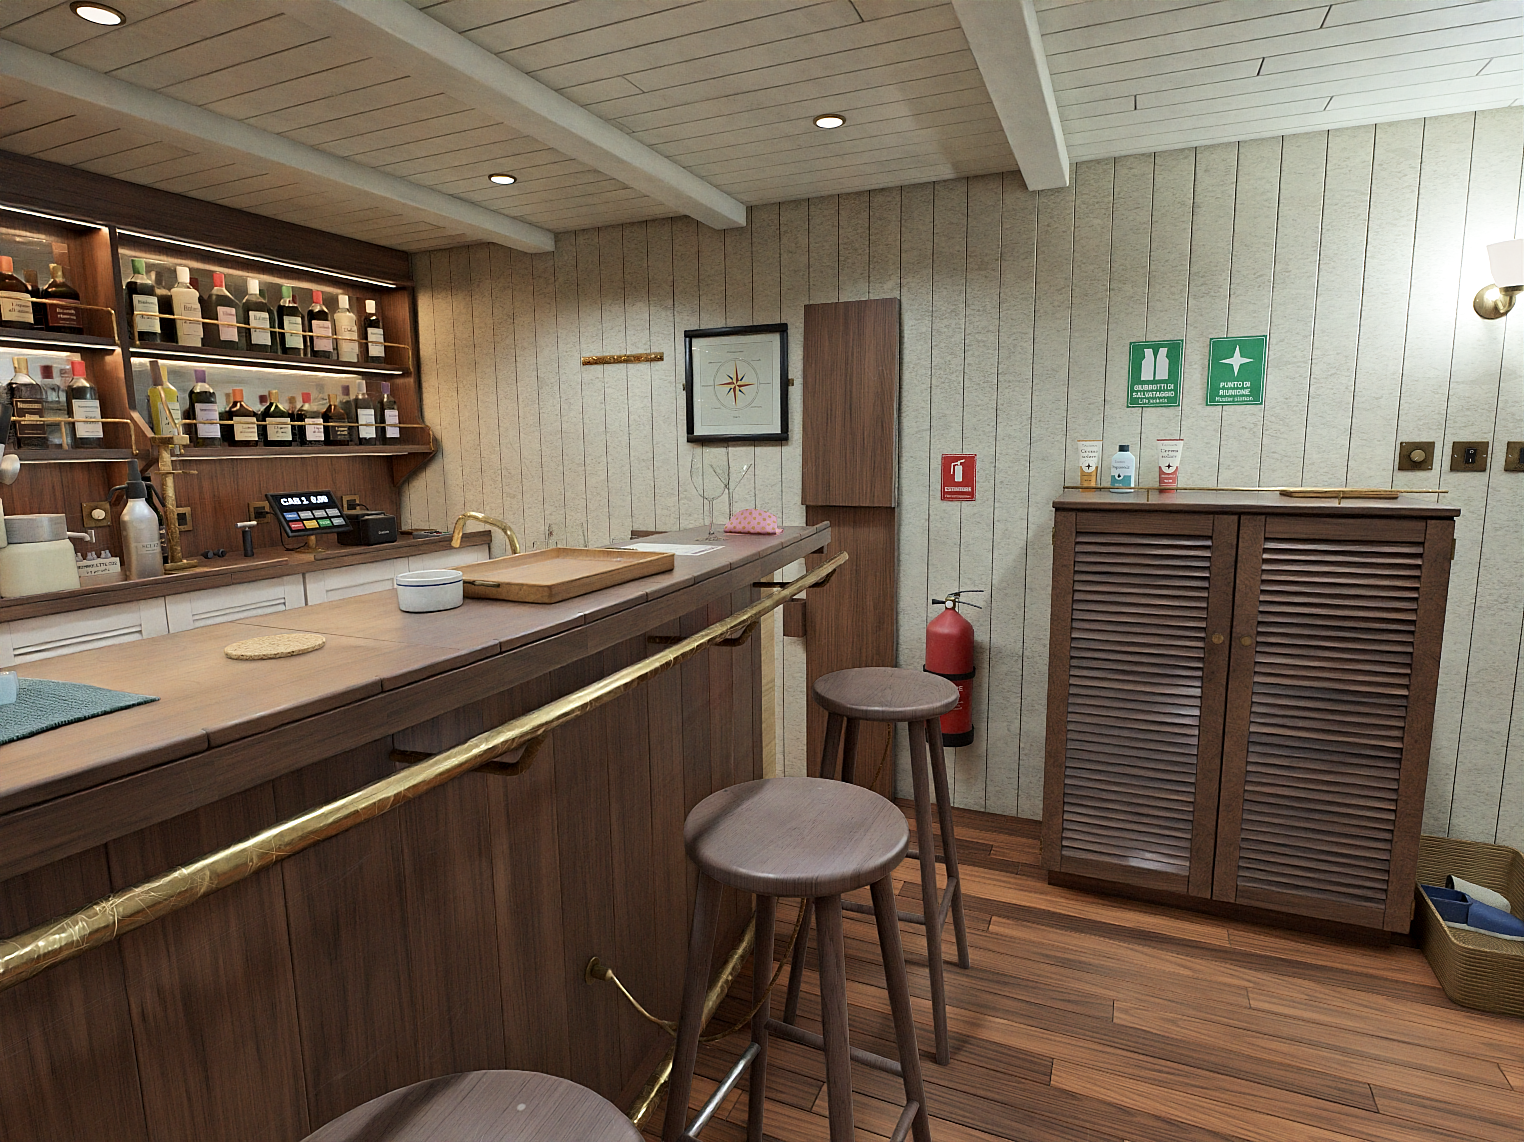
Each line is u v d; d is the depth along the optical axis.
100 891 0.706
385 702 0.755
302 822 0.628
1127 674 2.216
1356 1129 1.555
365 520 3.225
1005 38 1.605
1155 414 2.546
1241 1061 1.734
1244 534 2.054
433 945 1.056
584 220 3.143
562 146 2.164
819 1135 1.565
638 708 1.526
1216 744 2.145
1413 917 2.014
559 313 3.367
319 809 0.645
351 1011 0.945
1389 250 2.257
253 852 0.590
